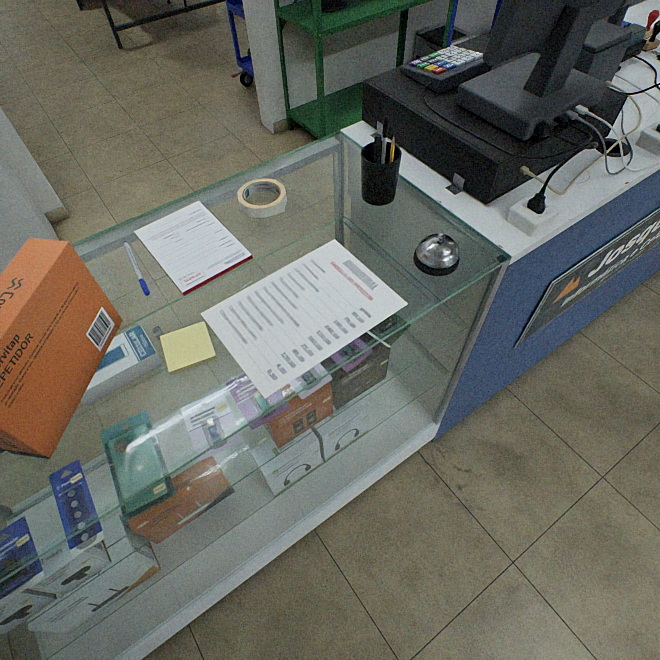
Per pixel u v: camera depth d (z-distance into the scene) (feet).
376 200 3.015
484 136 2.924
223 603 4.393
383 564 4.552
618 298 6.312
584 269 3.960
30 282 1.897
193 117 9.720
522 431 5.335
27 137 9.444
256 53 8.179
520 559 4.542
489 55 2.527
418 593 4.394
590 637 4.149
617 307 6.372
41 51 11.897
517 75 3.079
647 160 3.260
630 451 5.156
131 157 8.902
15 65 11.454
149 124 9.605
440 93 3.249
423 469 5.104
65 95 10.458
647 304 6.388
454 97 3.224
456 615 4.279
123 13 13.267
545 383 5.699
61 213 7.760
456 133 2.954
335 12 7.405
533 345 4.992
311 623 4.276
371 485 5.017
